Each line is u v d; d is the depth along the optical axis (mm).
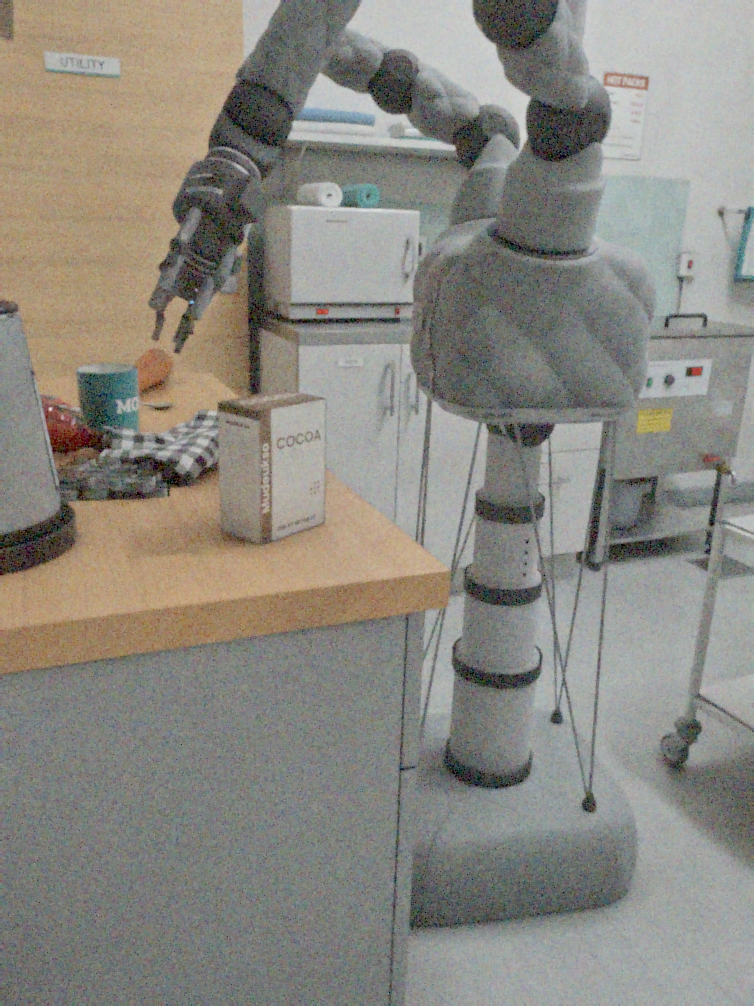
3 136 2361
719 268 3606
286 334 2509
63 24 2333
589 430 2878
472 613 1567
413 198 3013
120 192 2514
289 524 830
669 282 3524
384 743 802
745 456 3994
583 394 1310
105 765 700
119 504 909
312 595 718
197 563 760
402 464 2649
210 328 2733
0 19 1199
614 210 3323
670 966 1468
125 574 731
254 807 769
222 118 922
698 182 3436
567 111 1115
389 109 1487
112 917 748
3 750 663
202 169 888
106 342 2628
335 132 2597
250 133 934
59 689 665
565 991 1414
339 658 754
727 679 2425
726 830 1809
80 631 652
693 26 3217
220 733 732
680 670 2467
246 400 804
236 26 2495
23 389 729
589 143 1144
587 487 2949
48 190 2442
